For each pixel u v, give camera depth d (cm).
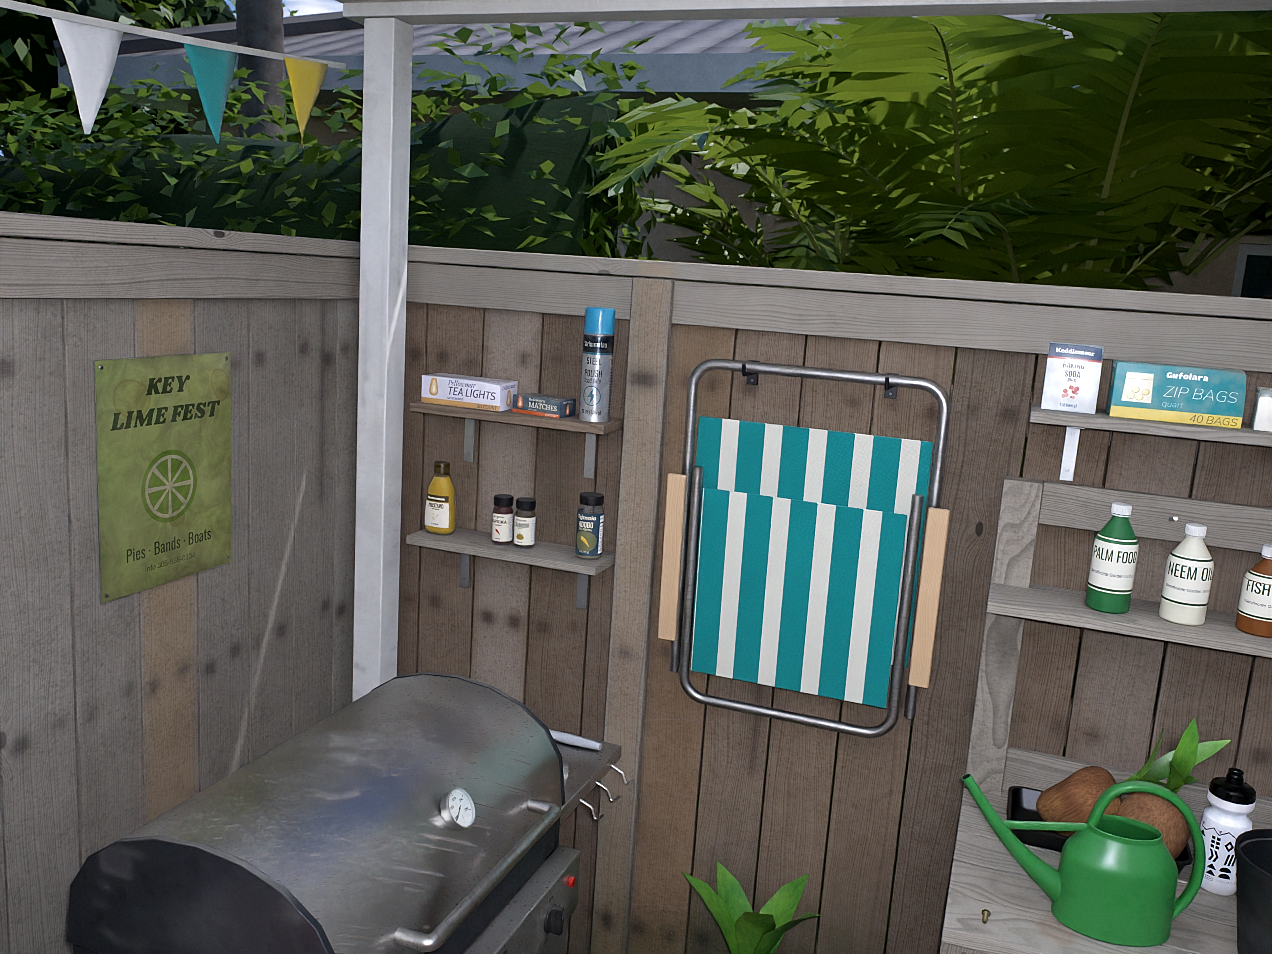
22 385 163.8
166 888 138.0
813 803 227.6
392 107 223.6
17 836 173.2
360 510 241.2
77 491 175.8
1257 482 189.3
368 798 153.8
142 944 141.1
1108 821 167.1
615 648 233.8
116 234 172.9
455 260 234.4
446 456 246.4
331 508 242.5
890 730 212.9
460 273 235.8
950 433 206.5
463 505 246.8
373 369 234.4
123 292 177.2
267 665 227.7
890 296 204.6
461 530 245.4
